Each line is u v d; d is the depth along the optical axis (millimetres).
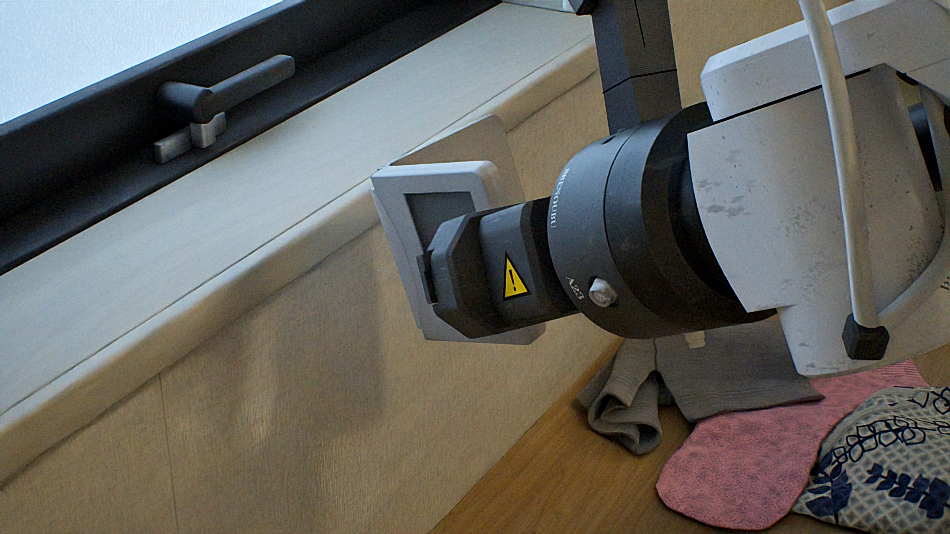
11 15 781
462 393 1026
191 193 835
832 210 507
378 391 921
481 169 714
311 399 853
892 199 507
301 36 992
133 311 711
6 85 788
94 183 841
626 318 605
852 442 1053
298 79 992
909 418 1060
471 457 1062
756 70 508
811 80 495
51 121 805
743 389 1151
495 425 1086
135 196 826
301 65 999
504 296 656
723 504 1035
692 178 548
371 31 1067
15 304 719
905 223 508
